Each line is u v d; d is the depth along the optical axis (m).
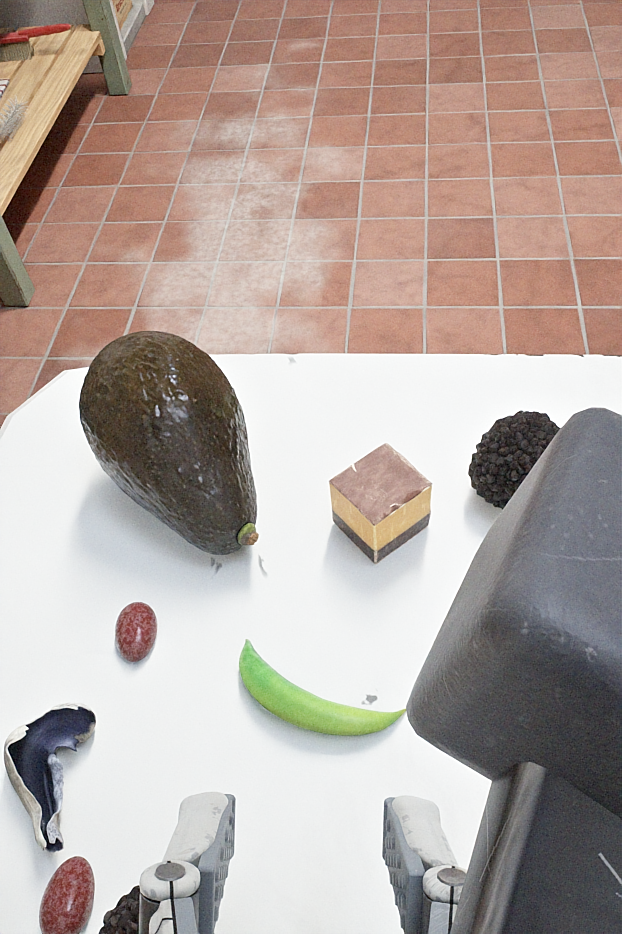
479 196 1.971
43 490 0.383
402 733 0.297
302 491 0.370
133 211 2.052
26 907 0.271
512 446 0.331
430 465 0.374
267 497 0.370
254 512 0.340
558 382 0.399
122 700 0.314
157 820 0.285
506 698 0.055
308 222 1.961
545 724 0.055
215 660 0.321
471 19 2.573
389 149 2.135
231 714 0.307
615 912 0.058
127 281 1.875
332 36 2.578
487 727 0.059
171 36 2.674
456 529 0.351
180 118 2.330
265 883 0.269
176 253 1.927
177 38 2.661
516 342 1.644
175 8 2.810
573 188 1.959
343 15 2.670
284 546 0.352
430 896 0.155
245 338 1.719
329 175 2.082
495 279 1.773
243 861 0.274
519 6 2.602
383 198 1.999
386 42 2.520
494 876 0.059
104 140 2.286
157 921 0.146
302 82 2.404
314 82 2.398
